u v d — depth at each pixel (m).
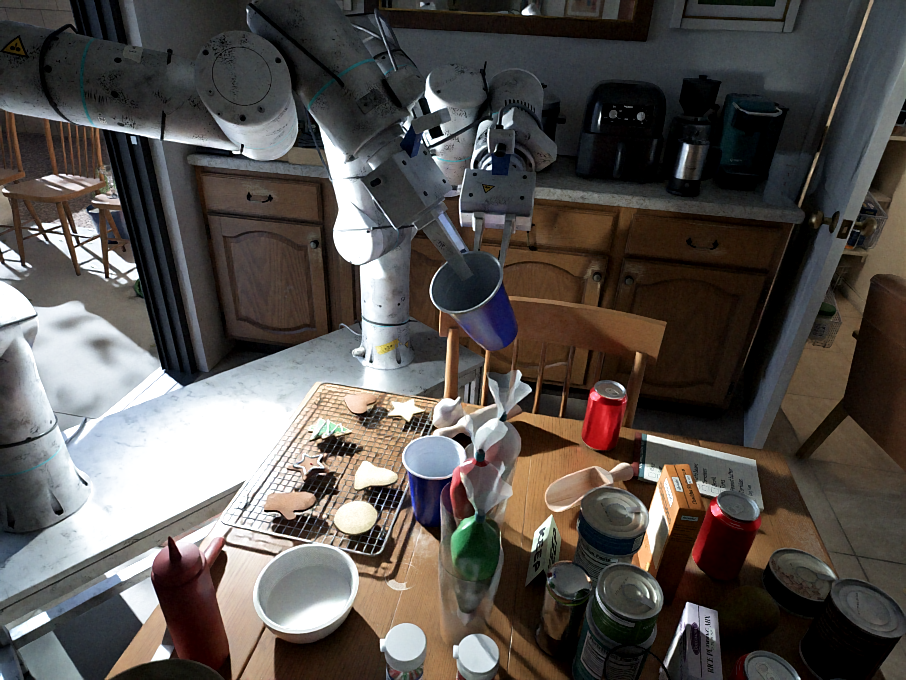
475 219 0.812
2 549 0.984
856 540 1.862
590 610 0.644
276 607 0.727
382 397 1.168
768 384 2.093
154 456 1.196
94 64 0.671
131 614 1.537
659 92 1.919
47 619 1.369
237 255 2.340
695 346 2.150
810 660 0.710
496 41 2.271
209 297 2.462
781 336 2.070
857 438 2.320
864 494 2.046
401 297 1.446
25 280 3.232
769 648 0.735
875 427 1.881
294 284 2.355
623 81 2.004
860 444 2.287
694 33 2.133
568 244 2.050
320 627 0.674
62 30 0.680
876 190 3.303
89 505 1.076
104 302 3.047
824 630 0.686
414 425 1.092
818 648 0.697
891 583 1.725
